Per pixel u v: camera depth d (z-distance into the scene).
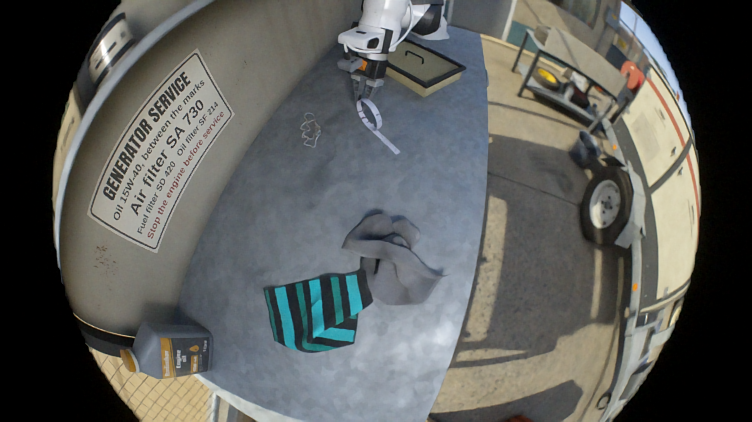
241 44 0.358
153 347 0.159
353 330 0.344
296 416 0.261
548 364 0.862
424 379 0.300
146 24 0.112
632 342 0.406
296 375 0.304
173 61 0.220
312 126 0.547
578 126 1.747
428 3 0.345
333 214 0.441
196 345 0.263
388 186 0.465
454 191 0.457
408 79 0.582
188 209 0.371
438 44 0.750
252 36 0.375
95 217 0.133
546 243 1.231
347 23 0.762
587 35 1.559
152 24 0.126
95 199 0.132
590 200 1.196
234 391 0.271
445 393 0.881
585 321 0.941
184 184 0.347
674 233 0.316
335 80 0.634
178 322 0.326
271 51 0.461
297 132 0.540
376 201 0.451
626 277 1.002
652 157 0.605
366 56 0.395
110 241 0.170
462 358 0.973
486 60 2.193
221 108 0.388
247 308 0.358
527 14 1.931
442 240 0.412
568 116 1.807
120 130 0.165
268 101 0.536
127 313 0.186
